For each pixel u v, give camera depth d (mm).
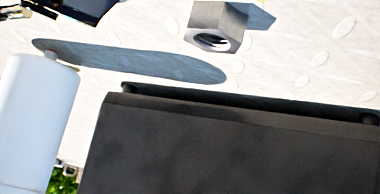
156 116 395
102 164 404
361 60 255
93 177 404
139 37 306
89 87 489
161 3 247
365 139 322
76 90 383
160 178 377
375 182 312
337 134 331
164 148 383
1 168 335
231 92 377
